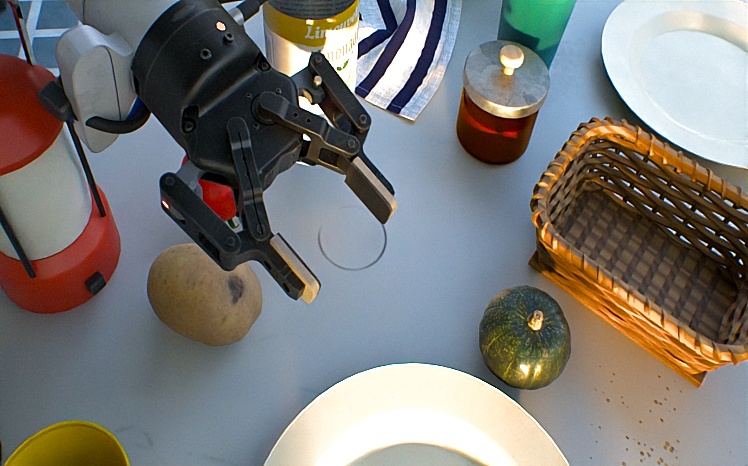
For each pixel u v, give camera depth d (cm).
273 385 52.6
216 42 39.9
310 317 56.0
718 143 67.2
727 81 74.1
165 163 63.7
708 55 76.2
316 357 54.1
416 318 56.5
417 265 59.3
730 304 58.4
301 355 54.1
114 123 42.3
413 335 55.7
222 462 49.3
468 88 61.6
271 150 41.2
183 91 39.5
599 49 76.2
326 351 54.4
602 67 74.6
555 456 48.9
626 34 75.3
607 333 56.9
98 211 53.9
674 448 51.9
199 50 39.5
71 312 54.9
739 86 73.7
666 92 72.5
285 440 48.4
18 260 50.7
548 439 49.5
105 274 55.3
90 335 54.0
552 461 48.8
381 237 60.7
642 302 50.9
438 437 50.4
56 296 52.7
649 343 55.3
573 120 70.0
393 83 71.0
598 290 54.6
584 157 61.5
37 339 53.5
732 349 49.1
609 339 56.6
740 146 67.2
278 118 41.5
